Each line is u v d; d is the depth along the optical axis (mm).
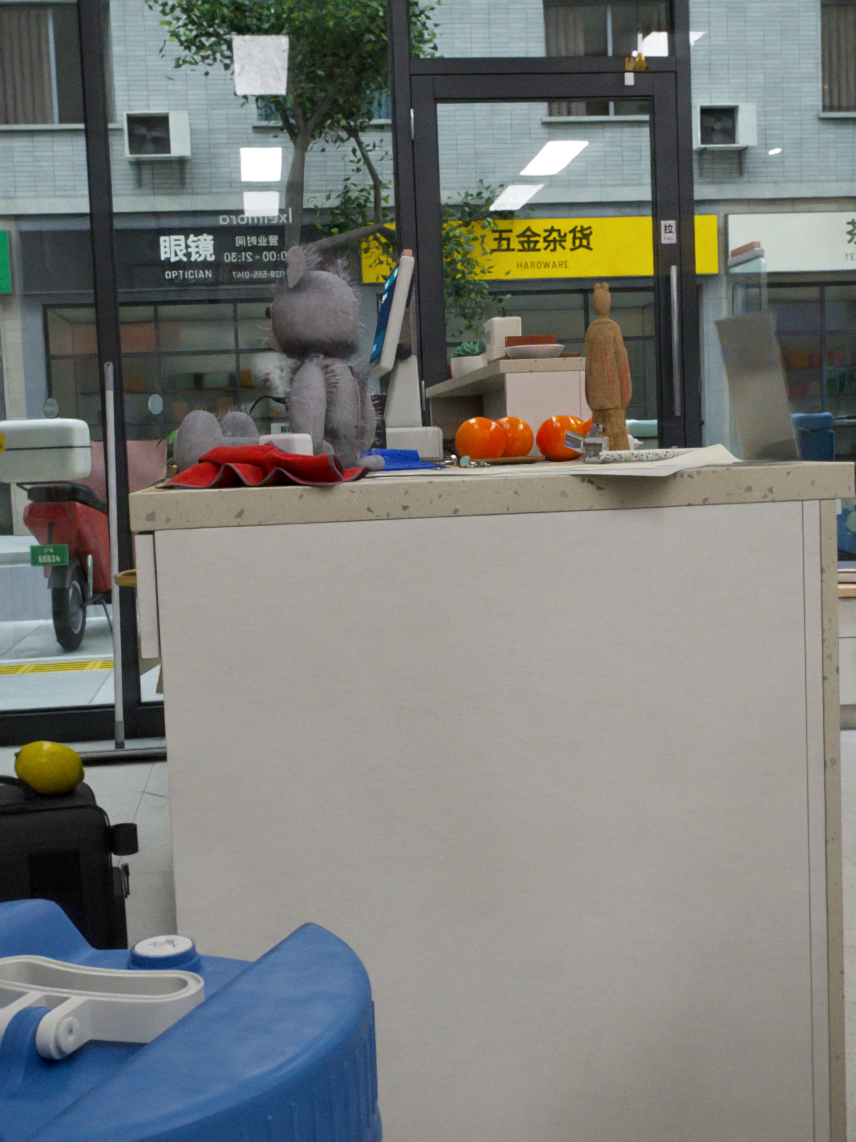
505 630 1420
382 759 1416
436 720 1419
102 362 4720
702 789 1457
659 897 1460
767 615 1450
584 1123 1471
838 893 1483
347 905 1424
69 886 1875
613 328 2017
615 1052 1468
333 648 1402
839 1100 1501
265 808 1406
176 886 1402
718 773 1457
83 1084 723
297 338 1806
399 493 1397
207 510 1377
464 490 1404
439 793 1425
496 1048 1453
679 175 4892
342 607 1399
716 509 1435
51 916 902
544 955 1451
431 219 4807
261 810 1406
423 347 4838
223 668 1391
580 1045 1463
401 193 4789
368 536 1397
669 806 1454
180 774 1394
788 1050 1490
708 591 1441
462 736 1423
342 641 1402
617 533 1425
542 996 1455
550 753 1435
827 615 1457
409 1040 1442
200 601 1383
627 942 1460
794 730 1463
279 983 748
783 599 1450
